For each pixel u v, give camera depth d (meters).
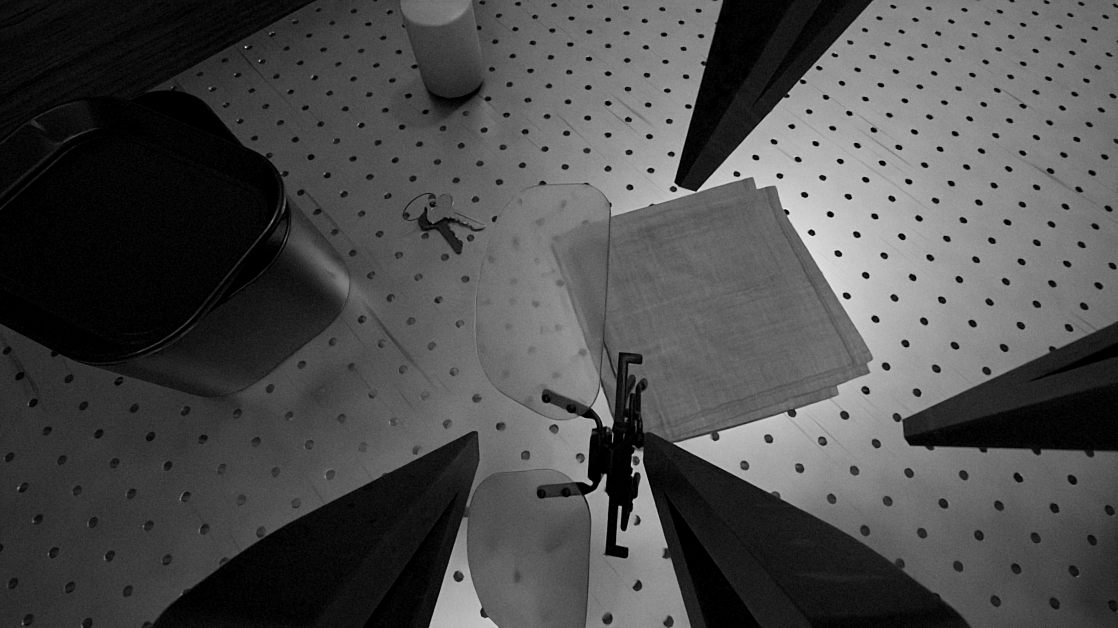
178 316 0.254
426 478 0.097
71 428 0.310
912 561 0.284
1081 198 0.382
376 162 0.391
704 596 0.094
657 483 0.118
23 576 0.278
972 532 0.290
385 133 0.402
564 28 0.450
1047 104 0.419
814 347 0.325
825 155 0.396
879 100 0.419
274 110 0.411
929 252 0.362
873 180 0.387
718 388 0.314
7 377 0.323
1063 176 0.390
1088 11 0.465
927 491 0.299
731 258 0.349
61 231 0.271
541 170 0.389
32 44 0.429
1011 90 0.425
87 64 0.466
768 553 0.071
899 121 0.410
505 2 0.463
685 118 0.410
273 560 0.067
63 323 0.245
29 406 0.316
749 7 0.071
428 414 0.315
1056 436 0.060
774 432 0.312
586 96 0.419
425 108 0.413
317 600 0.059
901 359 0.331
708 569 0.098
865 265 0.358
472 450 0.123
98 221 0.275
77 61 0.459
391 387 0.322
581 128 0.405
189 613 0.056
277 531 0.074
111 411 0.315
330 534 0.074
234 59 0.434
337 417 0.314
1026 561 0.284
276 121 0.407
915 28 0.453
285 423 0.312
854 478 0.301
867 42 0.446
